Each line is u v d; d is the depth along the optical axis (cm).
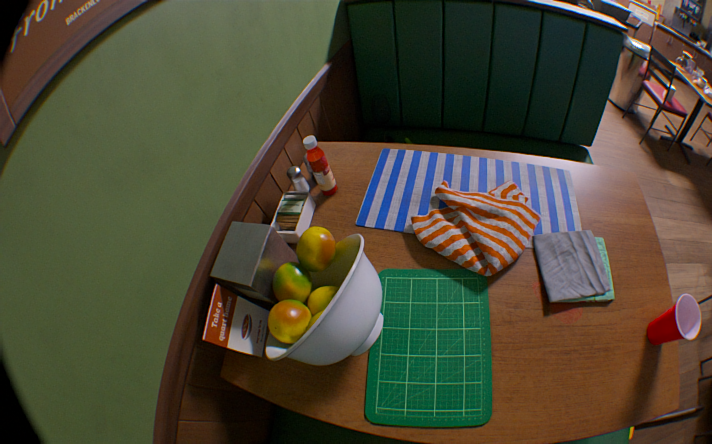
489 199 59.1
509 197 59.1
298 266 44.3
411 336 45.6
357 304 33.7
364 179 68.5
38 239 8.3
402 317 47.8
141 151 26.7
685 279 105.1
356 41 95.1
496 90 101.2
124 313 23.1
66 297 12.3
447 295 49.6
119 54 17.4
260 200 60.2
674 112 138.1
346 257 48.3
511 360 41.4
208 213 43.8
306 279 44.1
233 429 43.0
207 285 42.3
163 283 32.4
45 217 9.7
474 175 66.4
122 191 23.9
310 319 38.0
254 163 55.7
